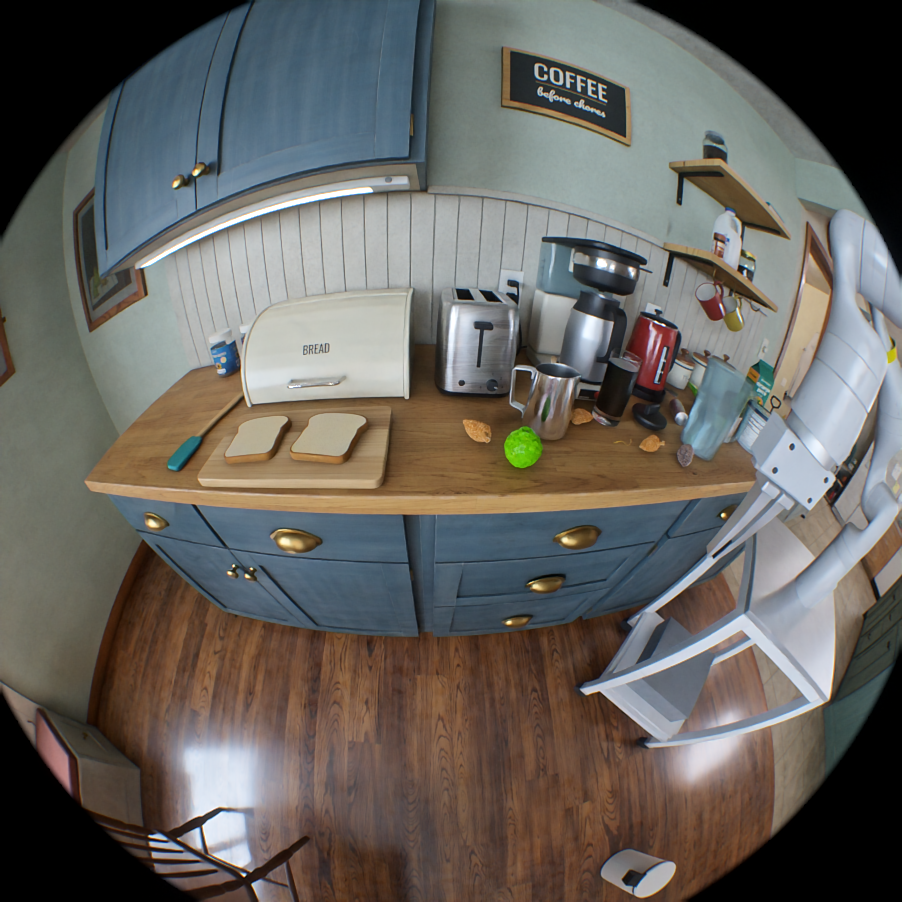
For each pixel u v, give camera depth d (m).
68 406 0.511
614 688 0.657
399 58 0.125
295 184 0.328
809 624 0.168
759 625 0.233
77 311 0.409
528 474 0.416
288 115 0.185
